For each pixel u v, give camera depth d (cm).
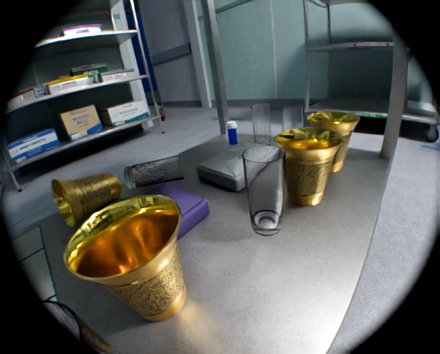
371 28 131.2
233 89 251.5
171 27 274.3
